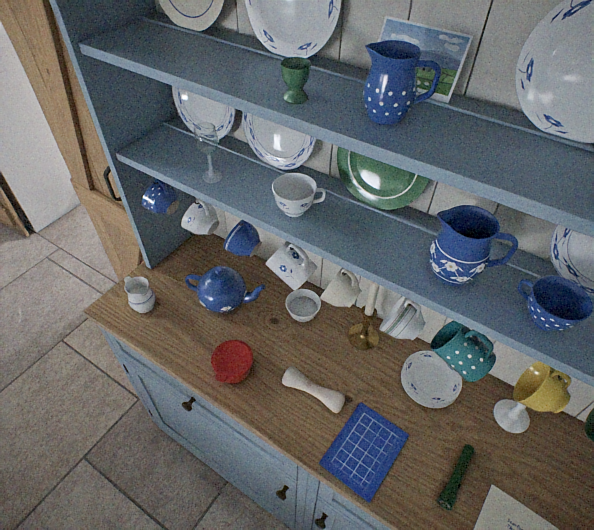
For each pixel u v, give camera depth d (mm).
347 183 942
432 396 1050
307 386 1073
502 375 1103
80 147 1484
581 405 1012
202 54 841
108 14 909
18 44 1344
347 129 660
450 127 664
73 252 2630
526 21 617
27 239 2705
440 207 895
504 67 669
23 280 2483
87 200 1730
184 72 788
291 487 1213
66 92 1302
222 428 1241
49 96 1383
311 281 1326
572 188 564
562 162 603
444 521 901
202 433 1468
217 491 1743
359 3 734
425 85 718
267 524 1664
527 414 1050
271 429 1031
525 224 812
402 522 900
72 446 1860
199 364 1146
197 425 1435
